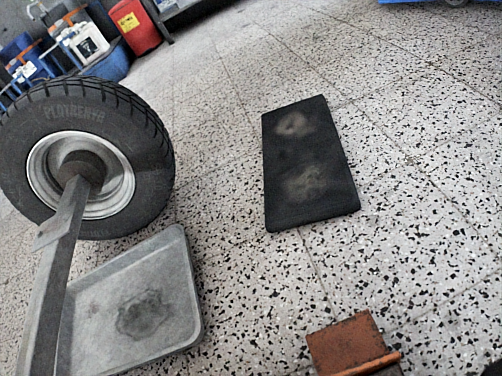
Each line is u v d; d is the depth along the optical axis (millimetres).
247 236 677
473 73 706
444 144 606
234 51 1534
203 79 1436
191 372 509
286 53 1248
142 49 2436
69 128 594
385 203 581
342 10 1362
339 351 365
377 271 499
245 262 632
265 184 721
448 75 743
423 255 478
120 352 593
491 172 510
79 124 591
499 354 321
